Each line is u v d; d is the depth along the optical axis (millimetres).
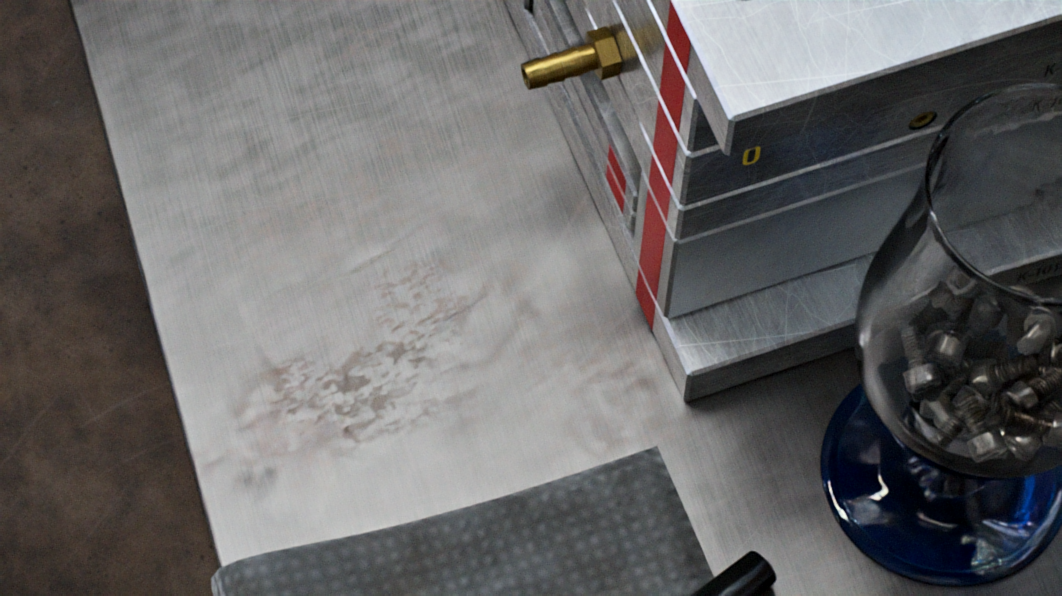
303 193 886
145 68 907
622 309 868
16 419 1781
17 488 1758
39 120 1890
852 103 720
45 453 1770
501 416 850
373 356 858
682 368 840
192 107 900
